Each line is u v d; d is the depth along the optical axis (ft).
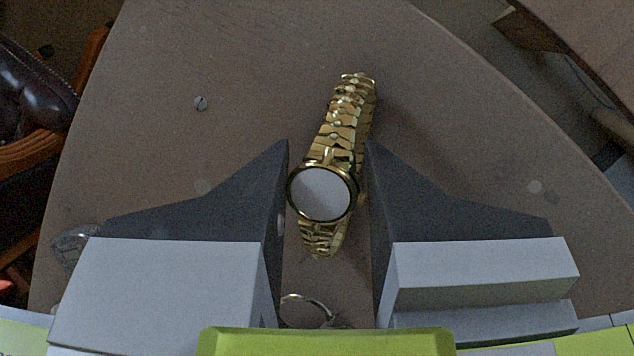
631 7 0.523
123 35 0.518
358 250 0.524
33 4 4.108
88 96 0.584
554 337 0.236
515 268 0.234
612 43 0.563
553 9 0.584
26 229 2.985
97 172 0.640
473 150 0.425
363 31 0.415
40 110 2.393
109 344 0.201
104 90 0.568
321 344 0.164
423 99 0.423
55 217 0.743
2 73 2.425
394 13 0.396
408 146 0.449
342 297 0.563
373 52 0.421
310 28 0.433
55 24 4.093
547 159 0.398
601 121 2.392
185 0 0.467
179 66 0.507
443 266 0.239
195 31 0.480
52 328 0.206
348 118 0.372
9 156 2.175
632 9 0.524
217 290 0.231
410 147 0.448
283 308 0.611
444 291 0.233
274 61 0.462
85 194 0.675
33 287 0.927
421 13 0.388
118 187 0.634
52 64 4.341
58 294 0.876
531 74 2.737
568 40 0.596
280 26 0.443
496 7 2.632
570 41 0.595
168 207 0.305
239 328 0.176
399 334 0.166
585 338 0.222
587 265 0.422
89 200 0.677
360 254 0.525
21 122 2.491
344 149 0.375
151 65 0.521
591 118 2.676
